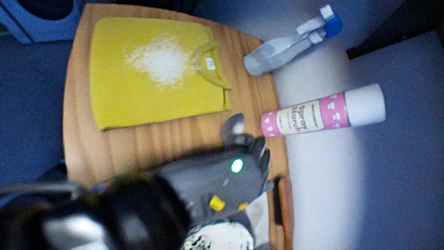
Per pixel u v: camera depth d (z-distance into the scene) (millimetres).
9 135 384
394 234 128
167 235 54
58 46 611
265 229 287
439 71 77
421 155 111
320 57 263
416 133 119
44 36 496
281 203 280
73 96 136
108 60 160
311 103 223
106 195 59
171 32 217
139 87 183
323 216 274
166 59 201
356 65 201
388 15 122
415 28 89
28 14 292
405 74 125
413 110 122
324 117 198
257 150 122
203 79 246
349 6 177
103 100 149
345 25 198
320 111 203
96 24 145
